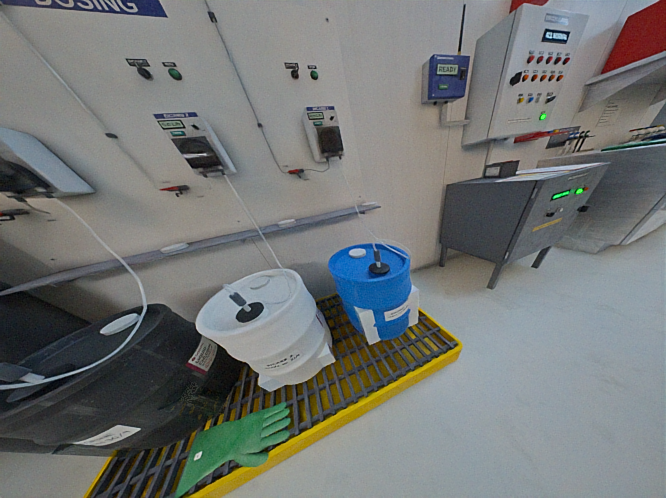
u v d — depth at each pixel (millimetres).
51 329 492
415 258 1210
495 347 676
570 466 400
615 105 1183
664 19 787
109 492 413
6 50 346
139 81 421
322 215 722
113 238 549
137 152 478
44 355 406
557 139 1129
